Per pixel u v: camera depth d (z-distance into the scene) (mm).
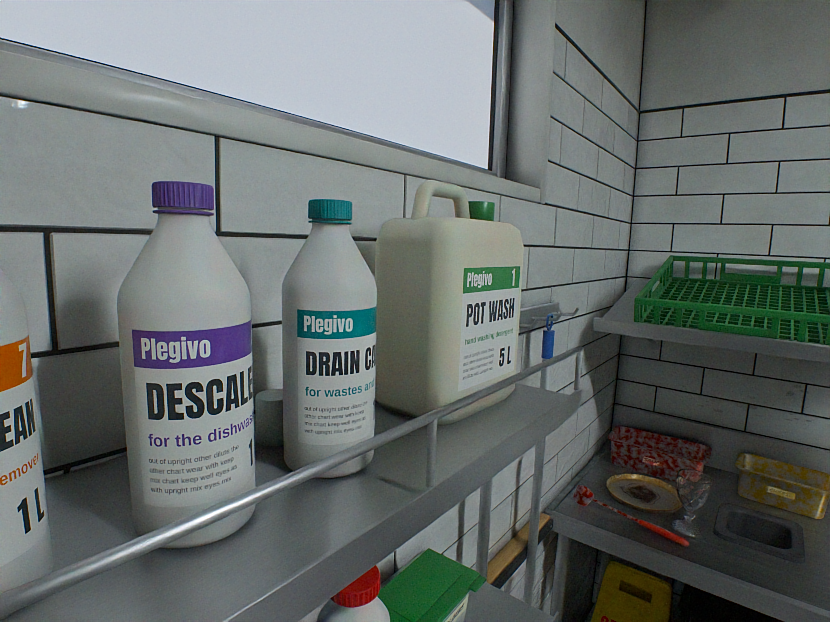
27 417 242
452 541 940
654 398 1757
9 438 228
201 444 290
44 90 345
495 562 1083
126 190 405
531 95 1064
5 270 343
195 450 288
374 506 359
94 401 403
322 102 704
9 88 328
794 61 1395
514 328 608
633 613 1463
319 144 562
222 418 297
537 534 1122
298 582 265
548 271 1170
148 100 406
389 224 541
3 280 233
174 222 289
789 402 1485
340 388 386
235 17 579
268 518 338
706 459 1470
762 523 1294
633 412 1790
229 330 295
